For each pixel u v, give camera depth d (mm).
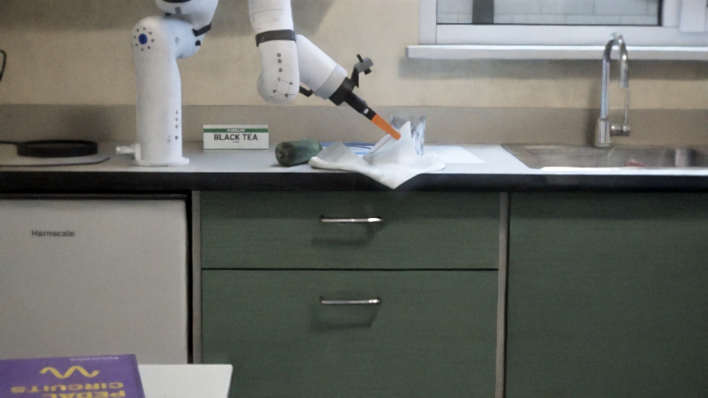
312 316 3031
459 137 3555
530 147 3443
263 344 3037
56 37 3505
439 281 3030
